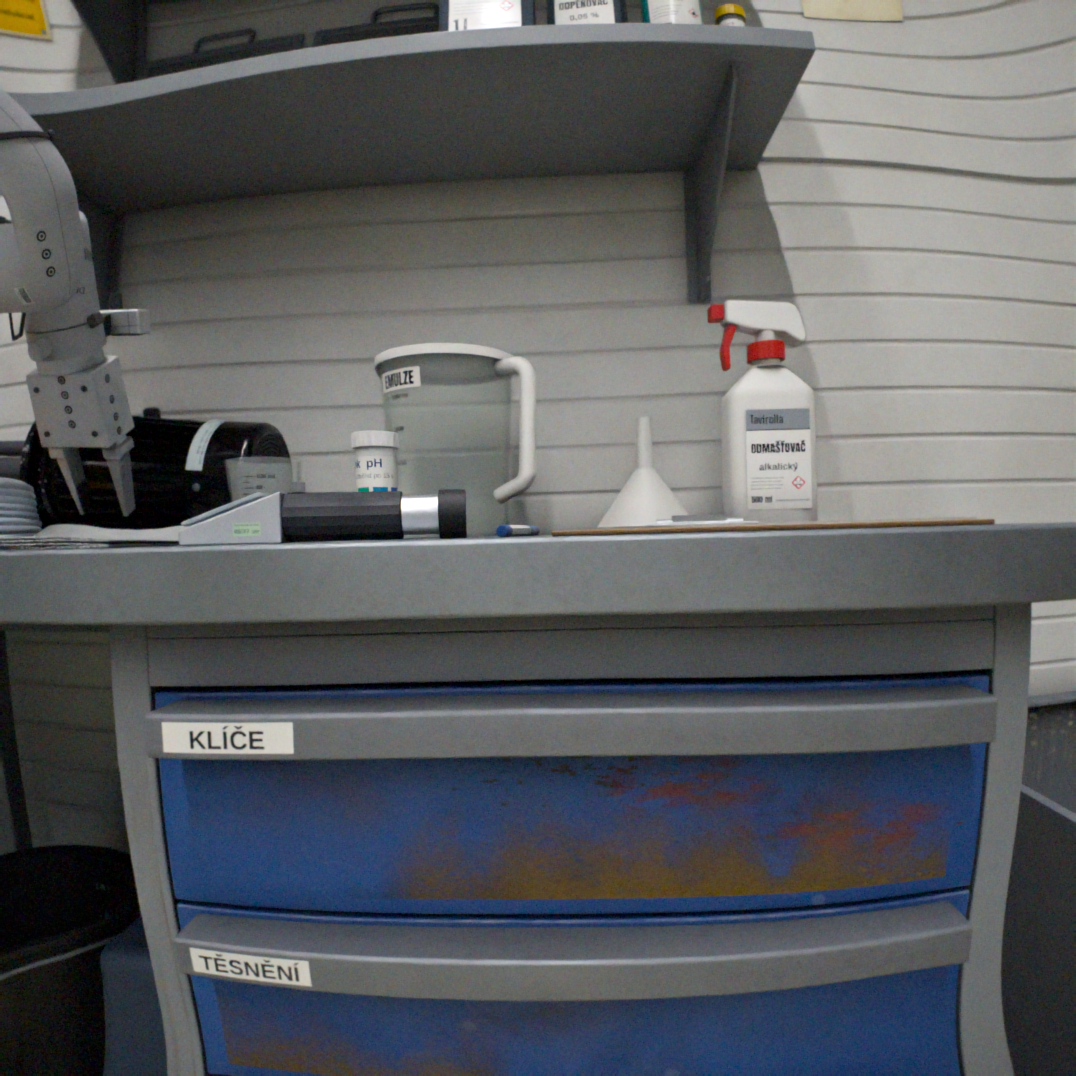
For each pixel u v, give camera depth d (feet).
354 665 1.291
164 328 3.162
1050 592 1.105
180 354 3.156
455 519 1.432
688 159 2.935
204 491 2.513
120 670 1.311
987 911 1.239
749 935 1.216
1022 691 1.236
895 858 1.246
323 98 2.400
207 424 2.615
